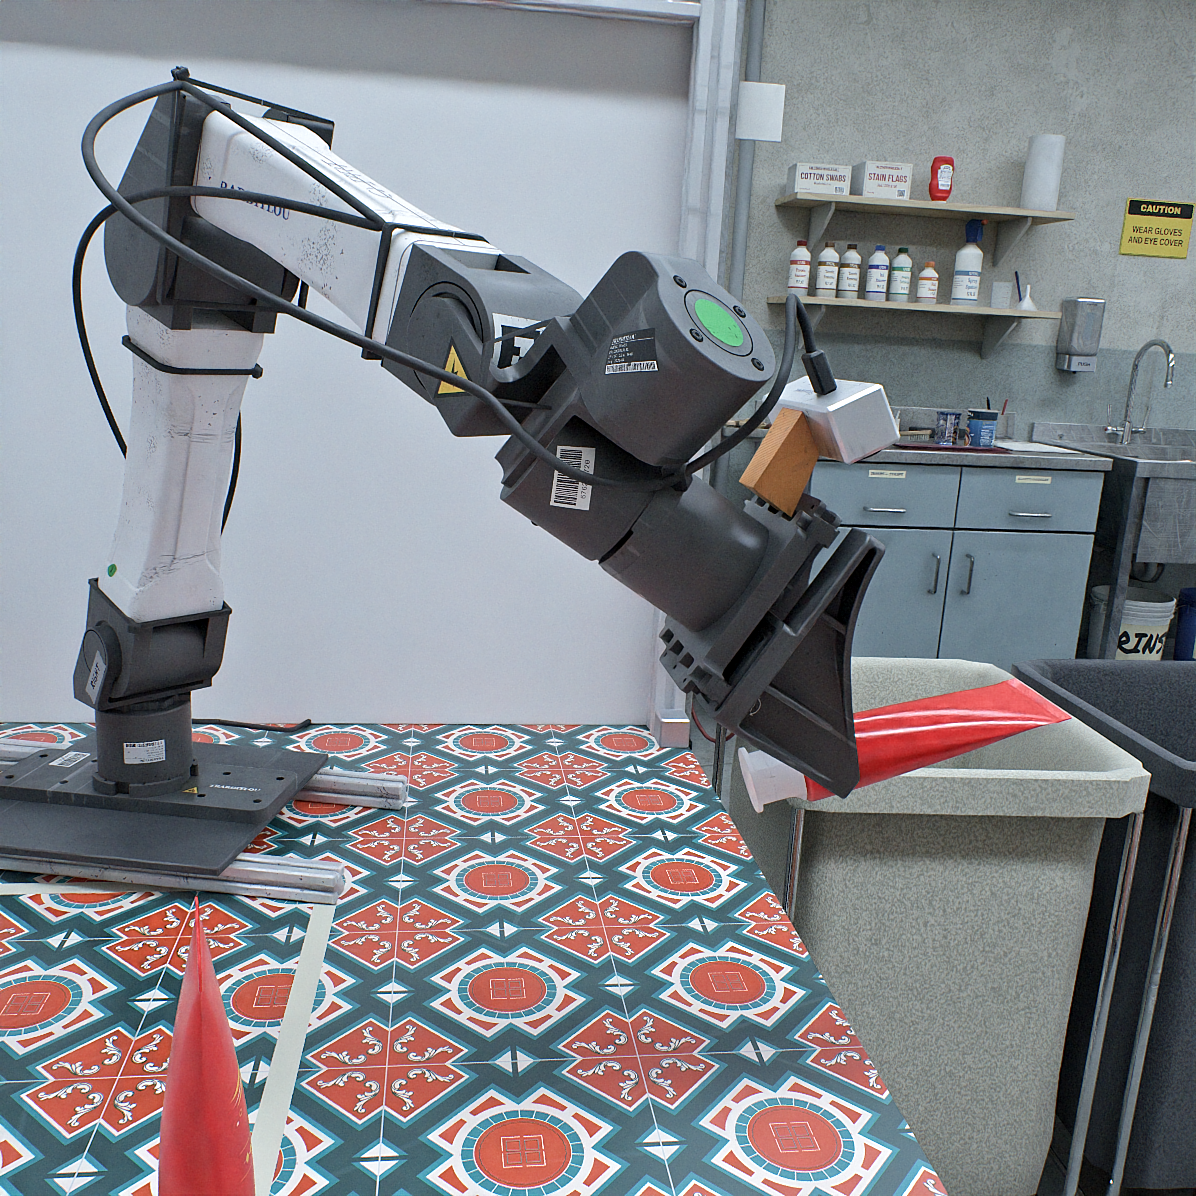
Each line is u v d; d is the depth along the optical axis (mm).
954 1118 1392
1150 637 3555
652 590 472
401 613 999
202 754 860
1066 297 3742
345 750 954
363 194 527
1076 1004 1568
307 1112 518
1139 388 3857
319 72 886
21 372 908
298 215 541
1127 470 3294
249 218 566
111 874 713
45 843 705
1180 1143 1457
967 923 1329
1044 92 3571
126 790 759
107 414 703
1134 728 1759
